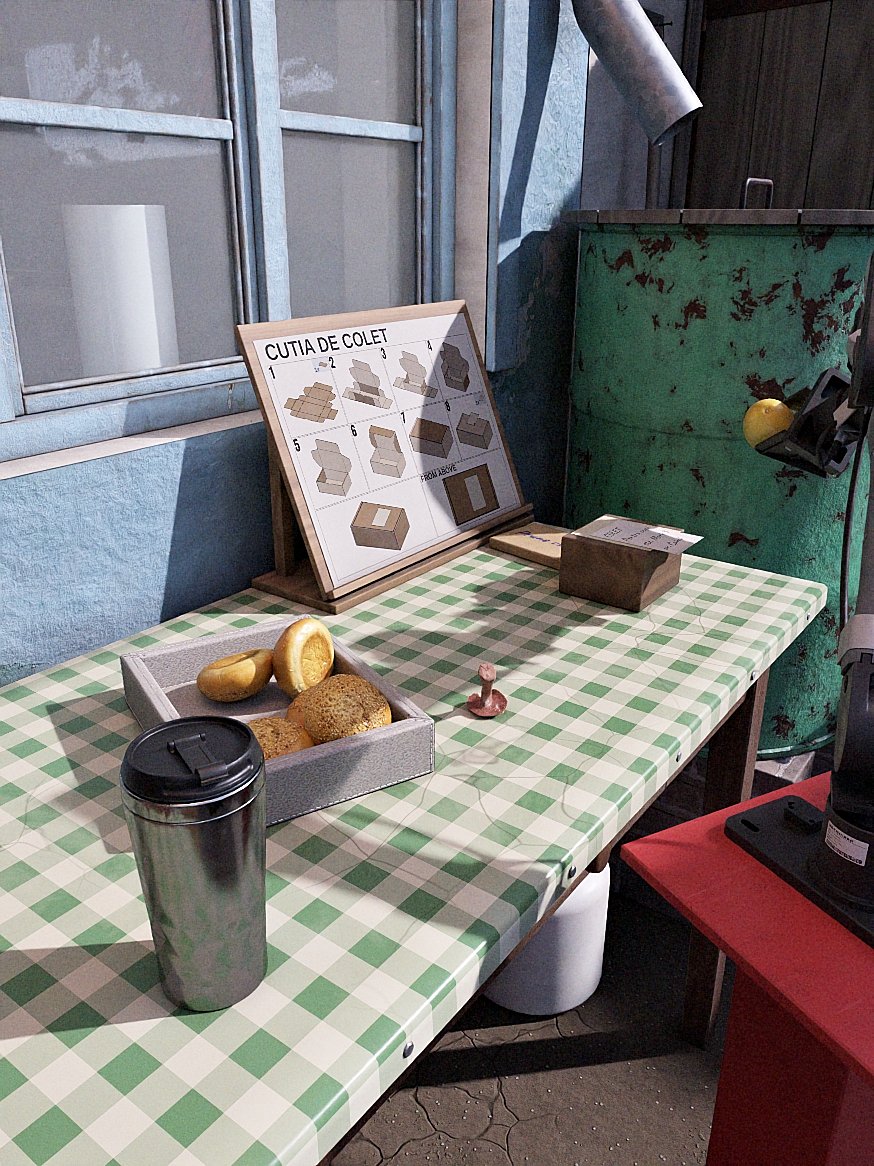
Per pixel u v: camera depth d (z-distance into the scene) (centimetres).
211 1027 53.8
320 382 113.3
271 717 76.9
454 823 71.9
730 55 216.1
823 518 138.1
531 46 143.7
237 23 108.7
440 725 85.7
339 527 112.1
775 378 129.7
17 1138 47.3
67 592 98.8
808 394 108.9
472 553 129.4
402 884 65.3
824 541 139.8
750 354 129.2
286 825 71.6
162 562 108.2
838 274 124.8
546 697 90.8
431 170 142.3
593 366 146.8
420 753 77.0
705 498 138.0
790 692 148.6
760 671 101.2
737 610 110.9
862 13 194.1
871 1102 62.5
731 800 125.3
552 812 73.3
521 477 170.4
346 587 110.0
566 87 154.0
